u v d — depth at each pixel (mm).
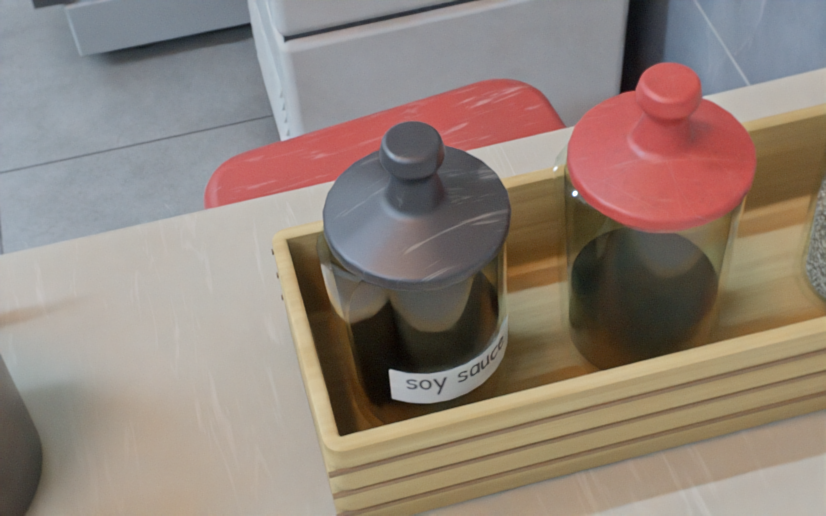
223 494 447
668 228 388
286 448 457
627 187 392
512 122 971
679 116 380
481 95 990
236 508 443
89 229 1532
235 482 450
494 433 409
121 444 462
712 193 389
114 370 483
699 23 1248
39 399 476
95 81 1697
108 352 488
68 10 1625
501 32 1274
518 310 485
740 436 451
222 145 1611
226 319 495
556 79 1340
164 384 477
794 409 449
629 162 395
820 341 420
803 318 476
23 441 435
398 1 1213
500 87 994
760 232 503
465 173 398
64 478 454
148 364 484
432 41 1259
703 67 1263
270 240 520
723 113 411
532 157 542
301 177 946
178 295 504
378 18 1229
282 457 455
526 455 426
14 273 515
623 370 408
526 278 494
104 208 1552
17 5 1802
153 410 470
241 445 459
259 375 478
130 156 1606
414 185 377
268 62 1386
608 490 440
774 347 415
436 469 416
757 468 443
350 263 382
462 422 401
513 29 1275
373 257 380
